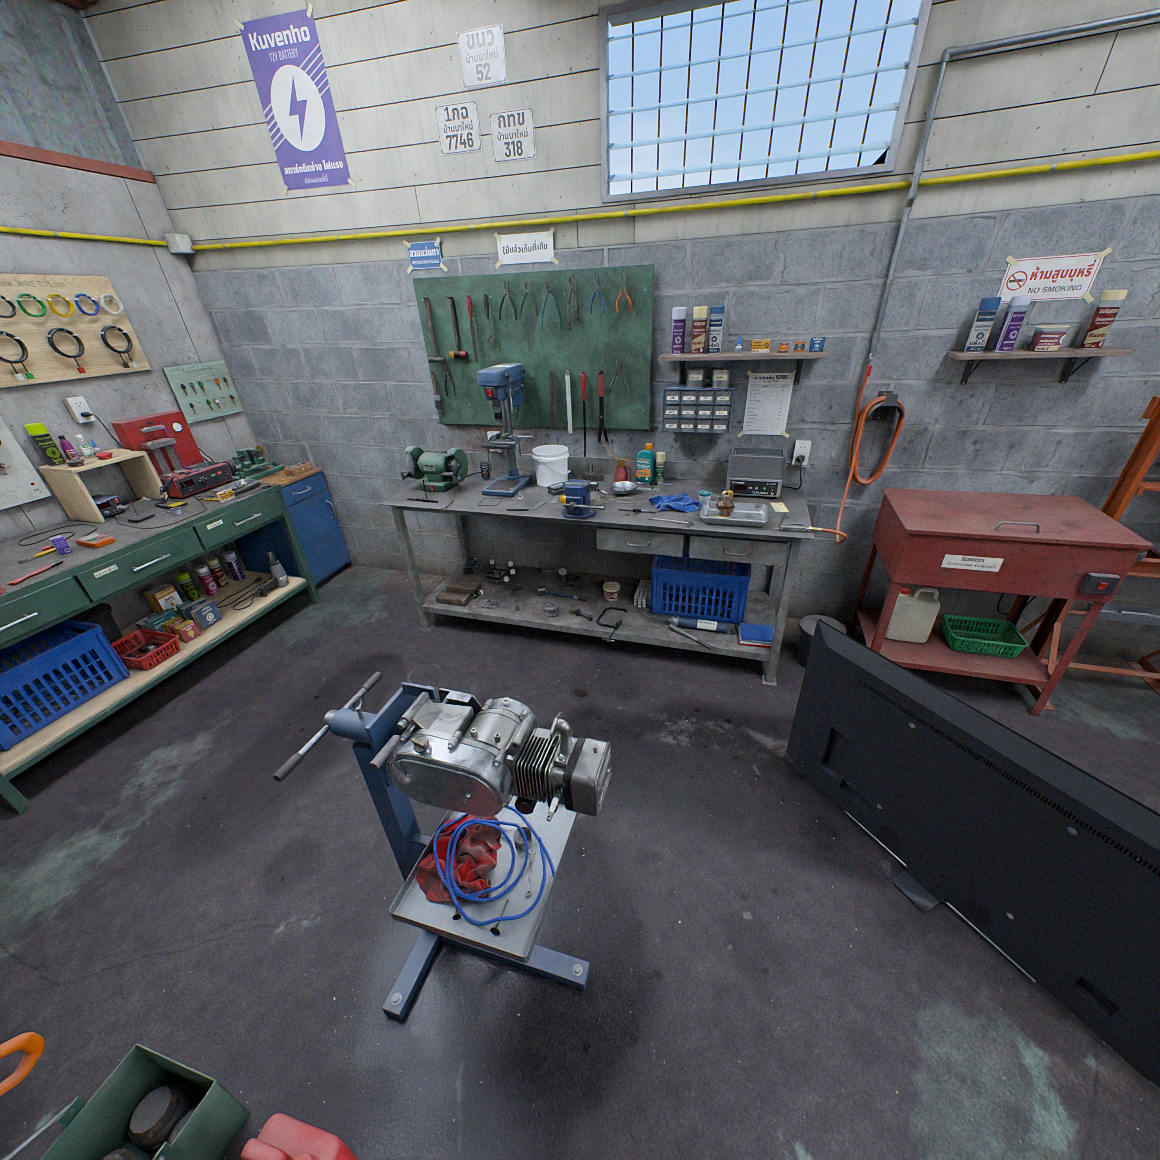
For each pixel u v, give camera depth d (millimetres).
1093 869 1258
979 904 1552
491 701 1154
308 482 3492
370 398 3210
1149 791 2015
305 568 3371
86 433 2727
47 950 1687
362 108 2461
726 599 2719
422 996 1516
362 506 3677
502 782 1008
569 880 1787
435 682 2738
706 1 1986
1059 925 1365
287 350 3212
